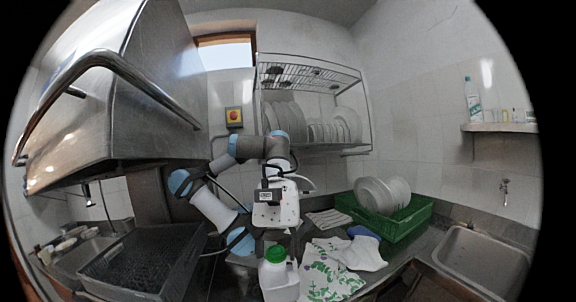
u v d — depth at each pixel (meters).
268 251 0.257
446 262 0.341
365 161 1.015
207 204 0.354
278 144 0.334
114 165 0.497
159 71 0.203
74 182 0.223
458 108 0.274
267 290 0.240
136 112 0.160
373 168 1.046
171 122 0.300
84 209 0.564
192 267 0.431
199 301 0.299
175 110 0.263
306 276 0.387
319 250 0.482
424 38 0.256
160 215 0.677
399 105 0.690
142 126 0.183
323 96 0.859
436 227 0.405
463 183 0.331
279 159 0.317
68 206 0.477
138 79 0.116
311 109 0.859
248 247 0.361
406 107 0.638
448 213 0.422
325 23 0.742
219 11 0.567
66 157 0.074
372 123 0.978
